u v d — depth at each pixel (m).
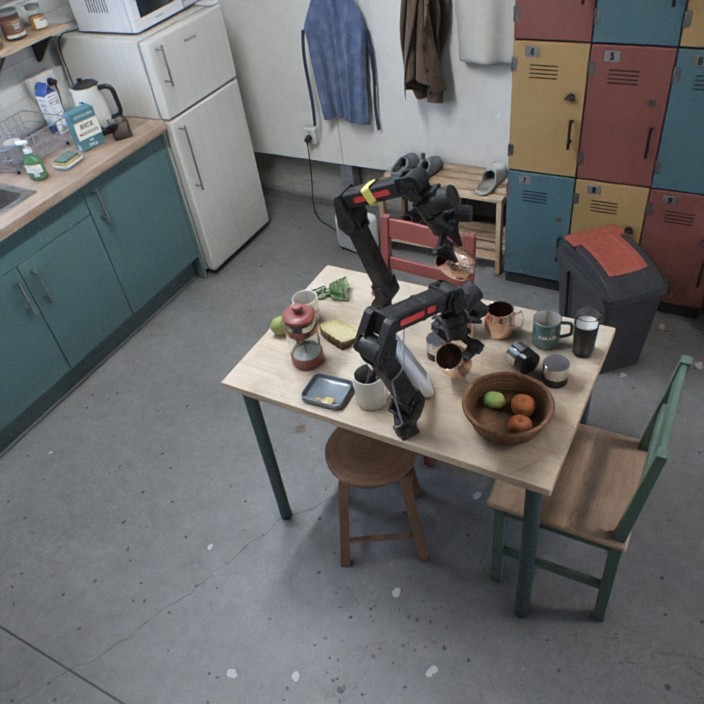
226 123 3.571
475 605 2.237
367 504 2.580
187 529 2.593
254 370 2.102
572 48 2.594
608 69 2.581
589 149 2.813
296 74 3.684
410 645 2.165
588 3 2.470
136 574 2.475
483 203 3.795
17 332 2.840
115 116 3.169
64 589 2.465
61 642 2.315
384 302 2.129
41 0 3.186
